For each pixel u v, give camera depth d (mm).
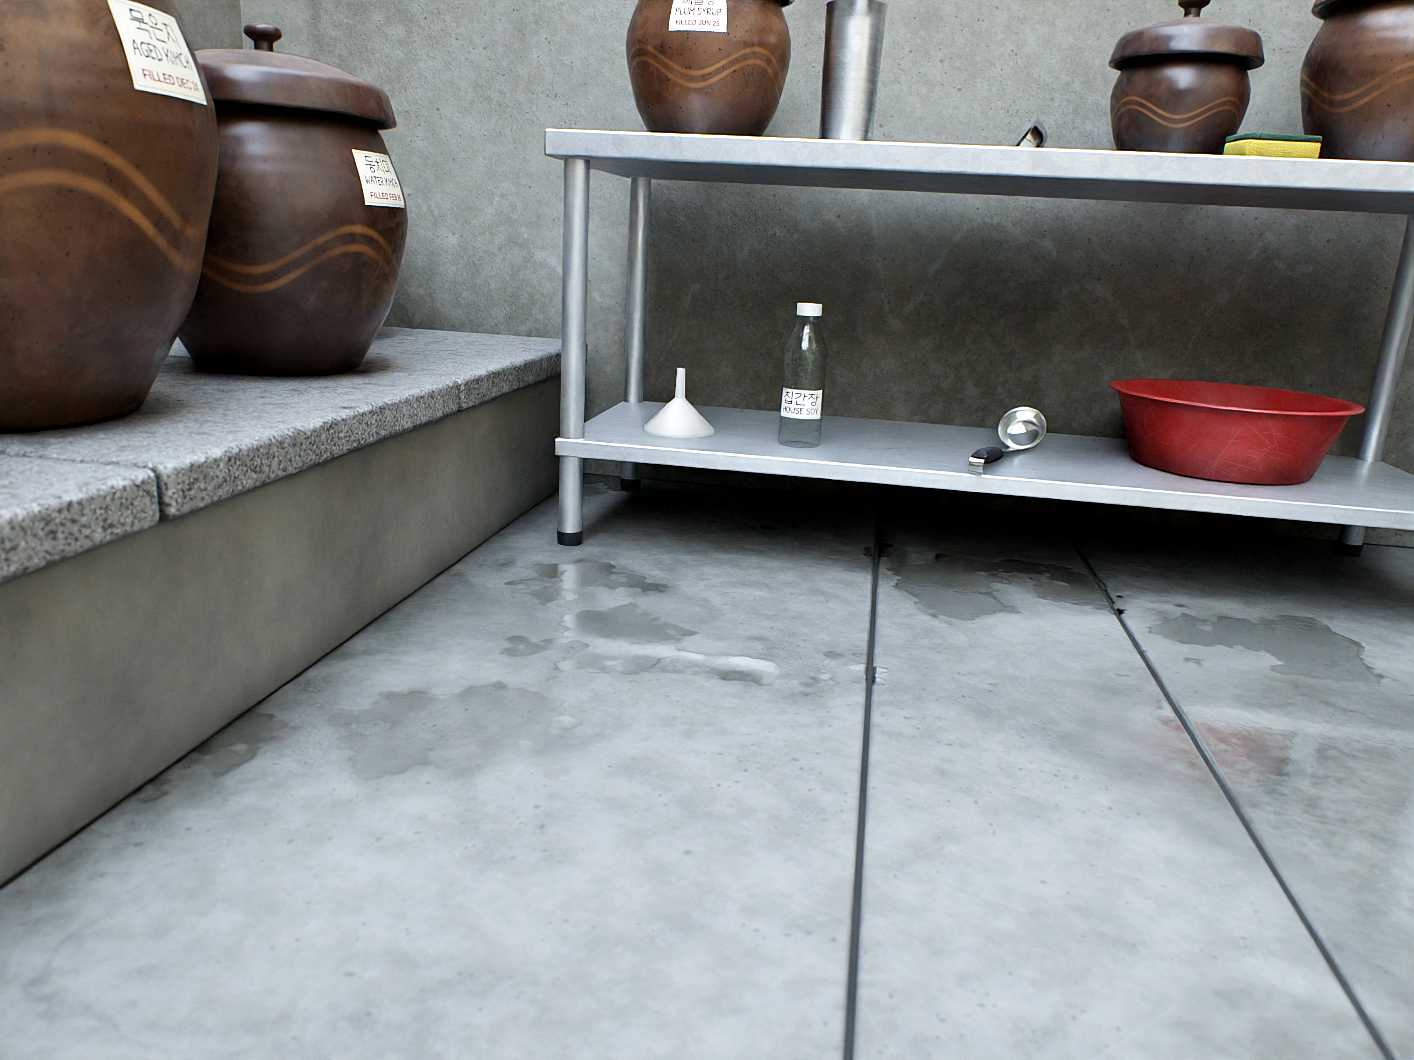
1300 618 1419
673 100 1512
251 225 1175
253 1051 587
